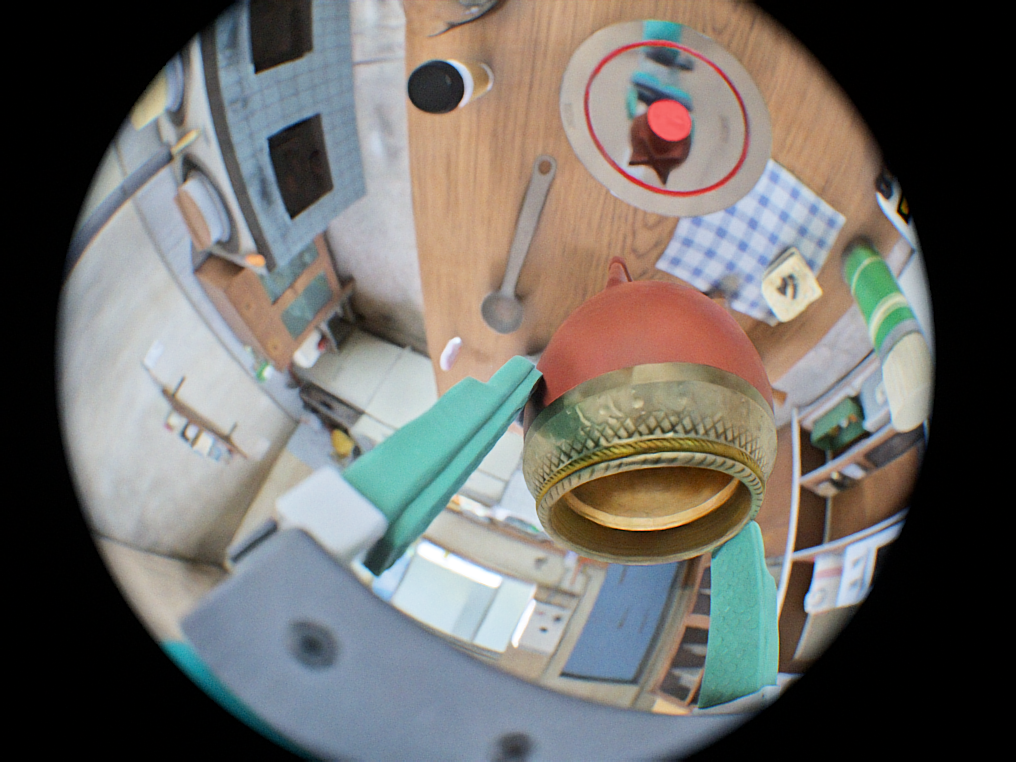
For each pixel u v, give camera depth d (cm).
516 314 59.4
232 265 114.5
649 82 16.7
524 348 67.9
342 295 196.6
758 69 13.4
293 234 107.3
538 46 23.1
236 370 167.2
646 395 7.1
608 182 25.6
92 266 44.1
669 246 37.0
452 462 5.7
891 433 45.5
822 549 60.0
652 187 24.2
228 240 95.9
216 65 33.2
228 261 116.1
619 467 6.9
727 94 13.8
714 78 13.4
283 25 41.4
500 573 208.2
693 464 6.1
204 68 30.1
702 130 17.7
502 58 25.7
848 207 17.0
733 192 20.0
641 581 211.3
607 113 20.7
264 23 34.6
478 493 184.2
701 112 16.5
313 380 214.5
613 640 181.3
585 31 19.7
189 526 131.9
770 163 21.2
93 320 52.2
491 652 171.9
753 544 7.0
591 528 11.1
